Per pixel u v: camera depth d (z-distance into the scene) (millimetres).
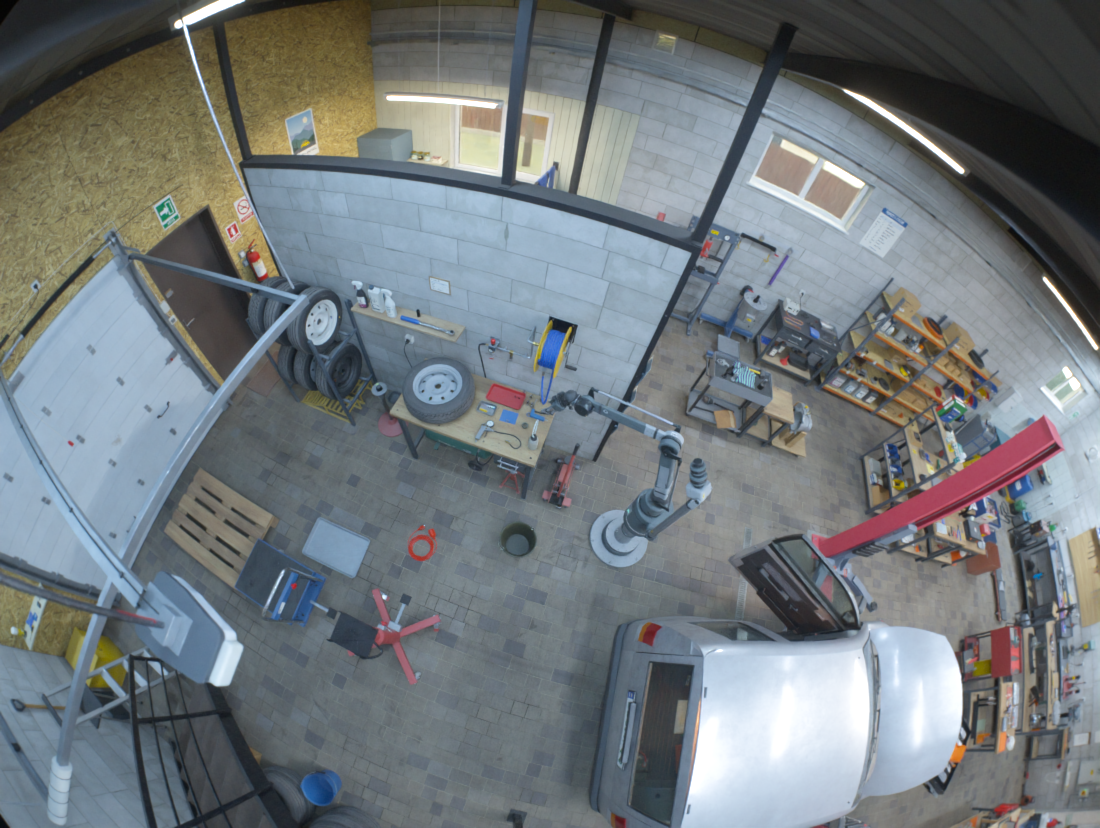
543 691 2665
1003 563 4002
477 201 1902
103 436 1832
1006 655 2295
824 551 3604
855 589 3339
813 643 1787
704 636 1896
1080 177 172
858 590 3314
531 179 4516
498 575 3143
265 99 2256
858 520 4027
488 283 2388
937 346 3943
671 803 1764
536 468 3754
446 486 3493
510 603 3028
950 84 409
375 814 1801
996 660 2409
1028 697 2076
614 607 3144
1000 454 1749
